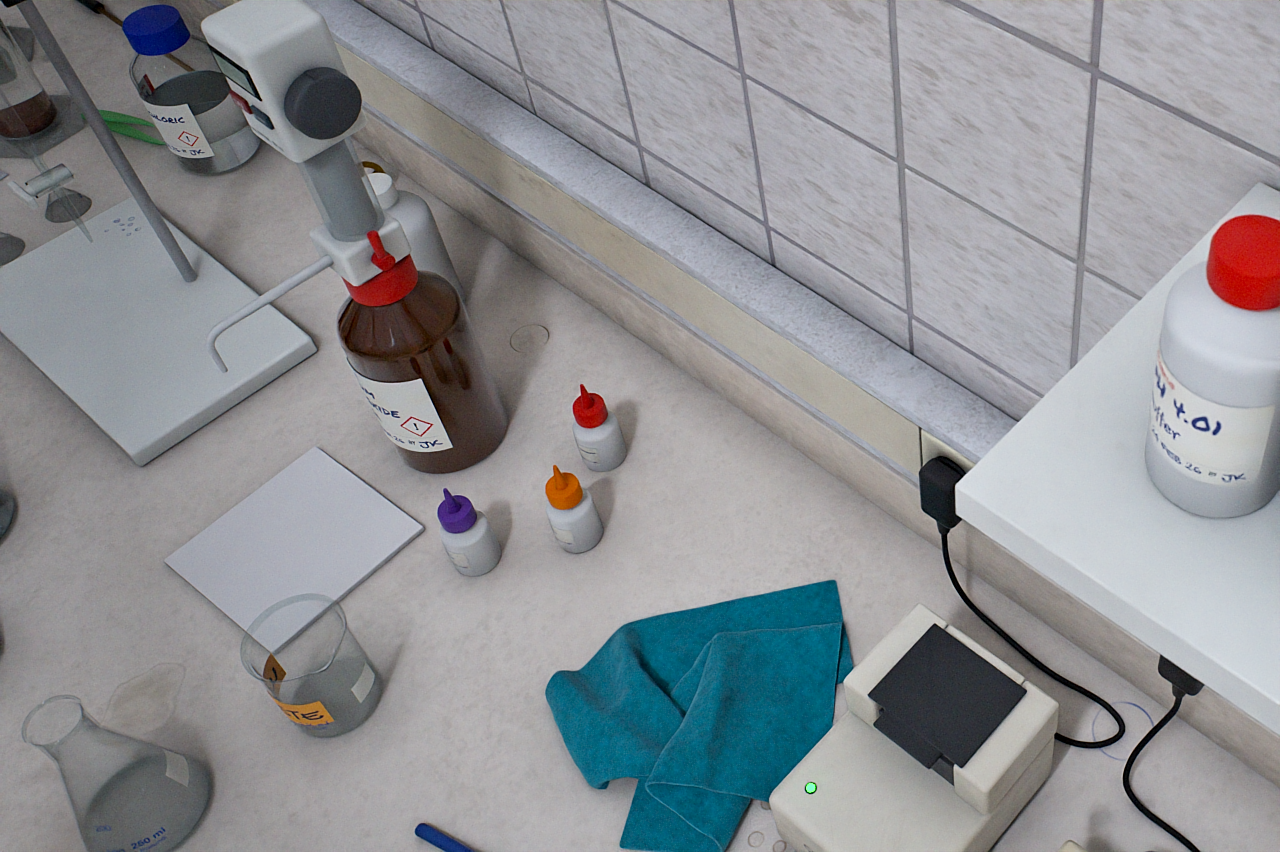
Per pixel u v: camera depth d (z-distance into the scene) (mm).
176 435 1258
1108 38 734
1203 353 513
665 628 1149
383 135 1484
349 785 1055
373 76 1315
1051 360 952
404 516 1212
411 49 1302
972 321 987
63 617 1144
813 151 987
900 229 975
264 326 1334
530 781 1061
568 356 1348
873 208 981
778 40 932
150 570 1176
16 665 1114
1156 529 575
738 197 1098
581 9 1079
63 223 1452
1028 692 993
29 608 1149
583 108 1179
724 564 1195
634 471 1258
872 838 963
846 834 965
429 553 1195
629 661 1104
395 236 1093
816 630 1138
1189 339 516
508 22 1176
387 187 1263
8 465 1244
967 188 895
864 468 1209
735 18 952
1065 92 781
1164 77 725
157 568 1178
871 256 1021
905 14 830
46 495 1224
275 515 1209
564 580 1180
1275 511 583
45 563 1178
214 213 1468
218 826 1032
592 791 1057
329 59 967
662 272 1160
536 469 1257
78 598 1156
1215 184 748
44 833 1025
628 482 1250
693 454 1273
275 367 1310
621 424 1294
